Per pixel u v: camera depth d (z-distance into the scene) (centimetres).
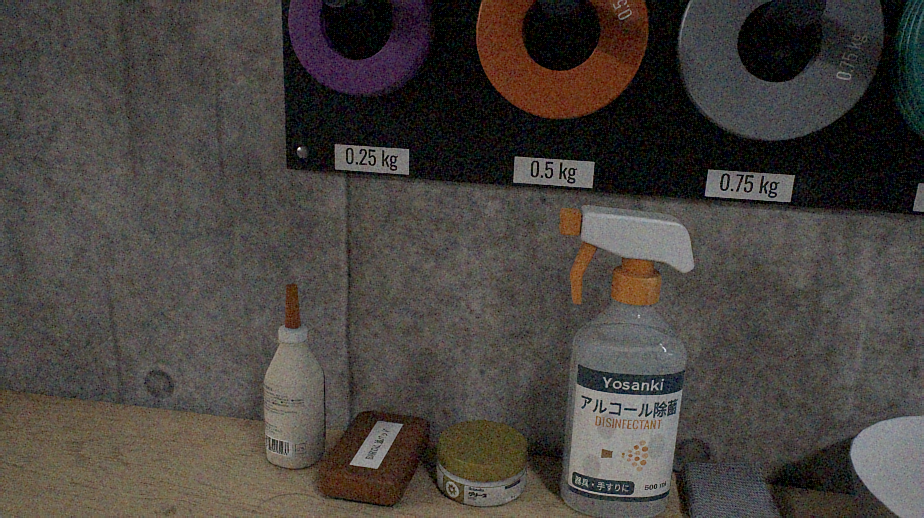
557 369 67.1
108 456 65.6
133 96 66.4
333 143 64.0
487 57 55.9
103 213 70.0
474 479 60.0
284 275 68.8
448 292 66.7
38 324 74.5
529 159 61.6
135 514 58.5
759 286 62.2
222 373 72.7
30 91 67.8
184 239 69.4
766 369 64.0
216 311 71.0
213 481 62.7
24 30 66.3
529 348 66.9
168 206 68.8
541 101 55.7
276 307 69.8
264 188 66.8
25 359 75.9
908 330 61.2
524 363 67.4
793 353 63.2
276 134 65.2
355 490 59.8
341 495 60.2
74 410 72.5
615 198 62.1
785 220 60.4
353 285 68.0
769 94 54.0
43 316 74.2
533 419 68.8
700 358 64.7
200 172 67.3
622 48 54.3
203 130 66.2
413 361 69.1
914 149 56.8
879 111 56.5
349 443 64.2
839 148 57.7
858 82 53.1
